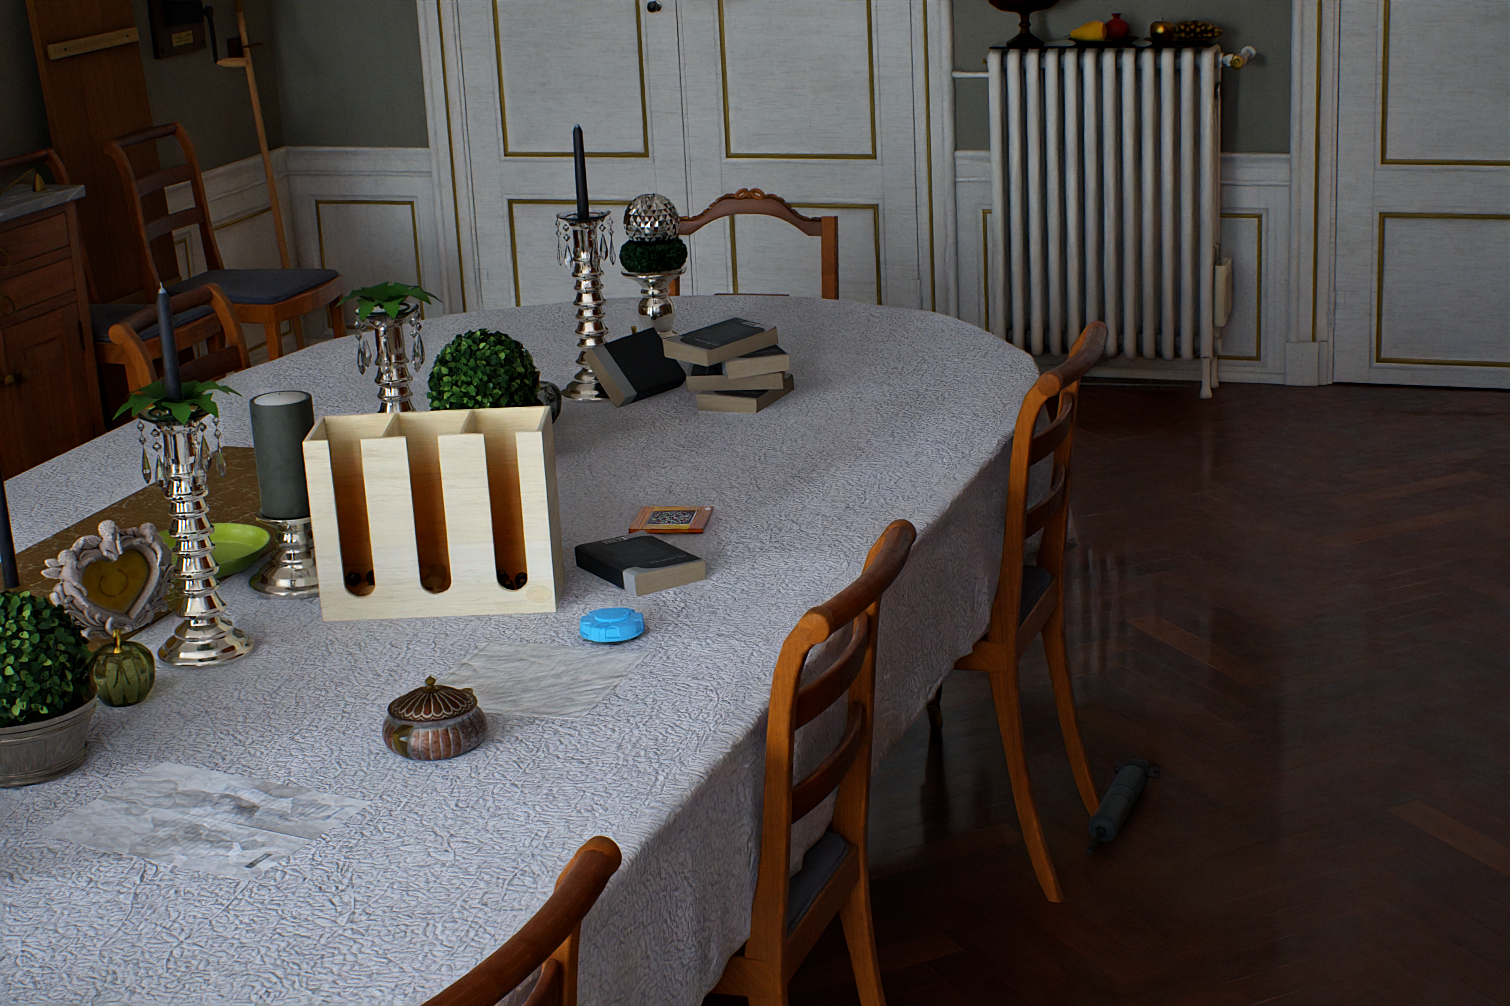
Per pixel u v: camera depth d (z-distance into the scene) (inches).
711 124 290.09
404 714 108.35
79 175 263.46
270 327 259.82
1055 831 166.09
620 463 152.61
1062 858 162.05
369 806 104.11
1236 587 211.21
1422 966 145.61
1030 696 189.63
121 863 99.83
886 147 283.66
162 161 285.00
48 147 258.10
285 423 128.93
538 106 297.06
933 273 285.14
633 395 165.53
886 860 163.09
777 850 111.55
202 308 255.23
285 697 116.89
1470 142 261.58
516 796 104.22
